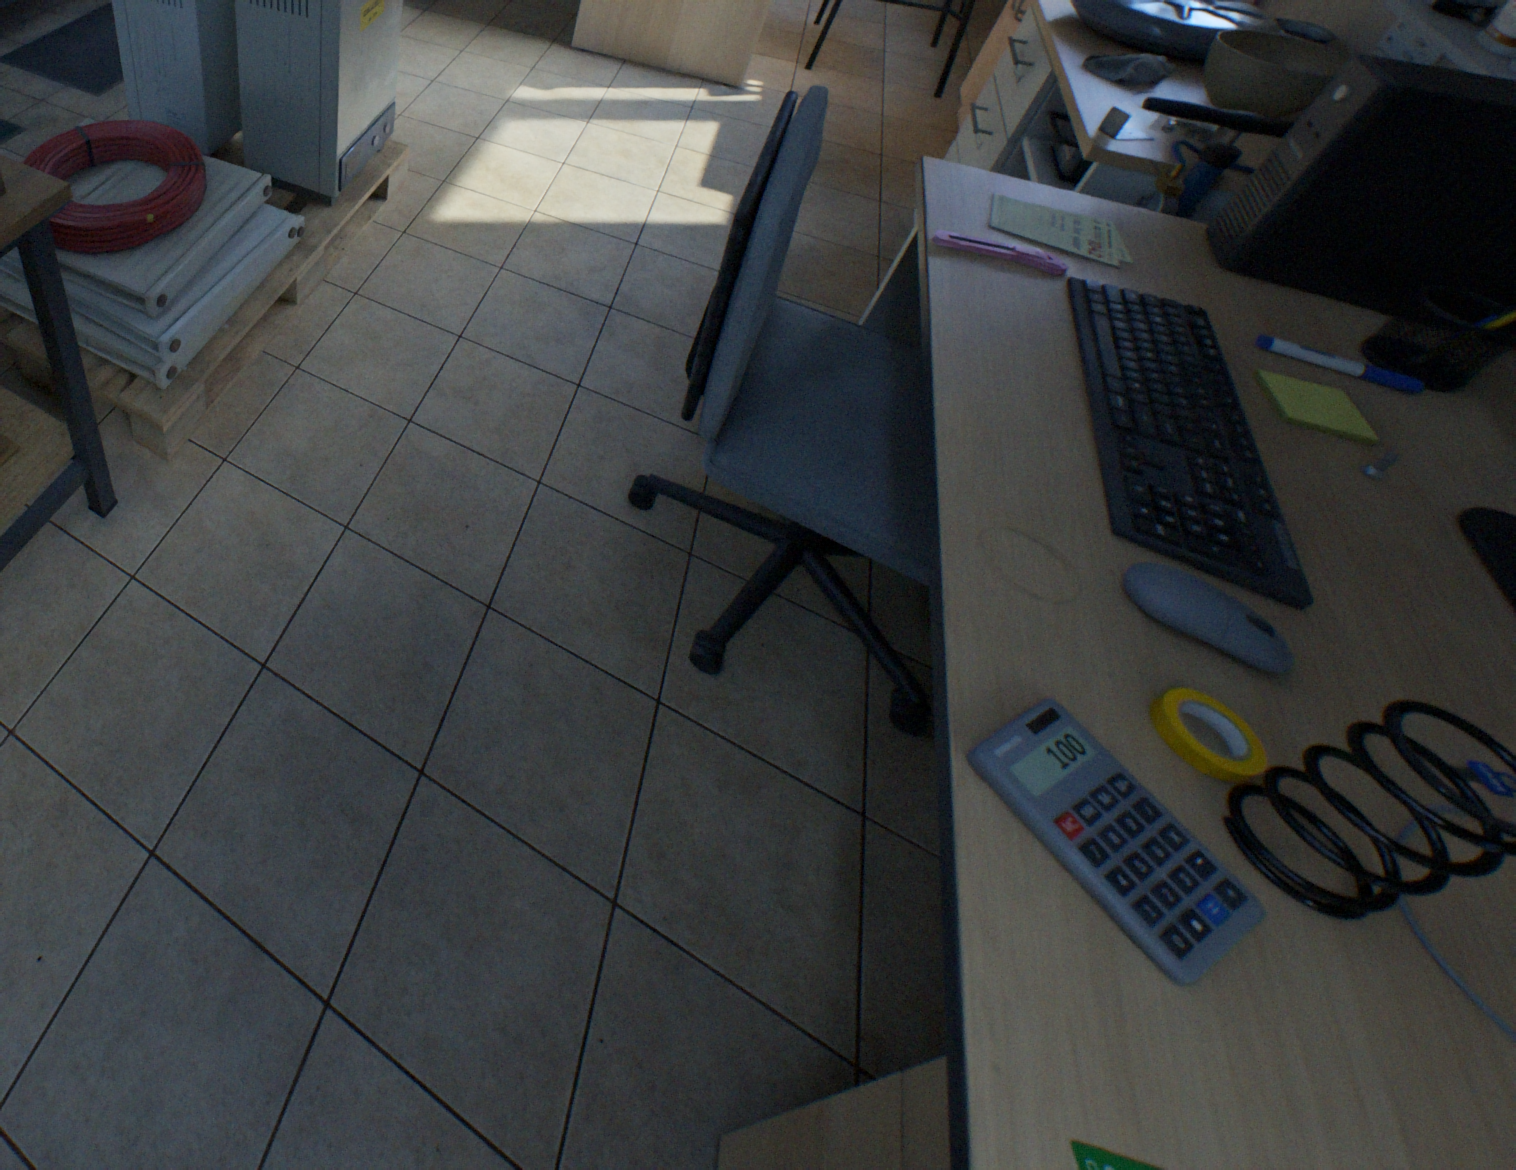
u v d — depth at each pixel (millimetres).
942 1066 598
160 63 2249
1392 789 511
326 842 1188
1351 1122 487
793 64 3200
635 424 1794
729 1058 1010
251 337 1983
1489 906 568
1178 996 532
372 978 1070
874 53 3276
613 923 1114
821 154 2674
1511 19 1157
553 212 2423
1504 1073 503
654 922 1115
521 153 2687
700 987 1062
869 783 1245
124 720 1320
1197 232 1179
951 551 783
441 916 1120
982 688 684
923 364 1001
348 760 1273
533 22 3535
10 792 1240
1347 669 695
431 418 1809
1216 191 1315
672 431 1778
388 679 1369
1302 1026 520
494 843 1186
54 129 2823
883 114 2884
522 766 1265
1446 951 549
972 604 741
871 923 1113
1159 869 574
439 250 2282
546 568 1526
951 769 637
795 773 1256
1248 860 589
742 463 1195
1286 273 1073
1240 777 621
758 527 1478
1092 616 732
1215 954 539
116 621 1449
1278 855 592
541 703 1338
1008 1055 511
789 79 3099
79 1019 1040
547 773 1257
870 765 1264
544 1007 1047
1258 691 681
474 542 1569
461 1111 975
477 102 2965
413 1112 974
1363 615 732
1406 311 949
